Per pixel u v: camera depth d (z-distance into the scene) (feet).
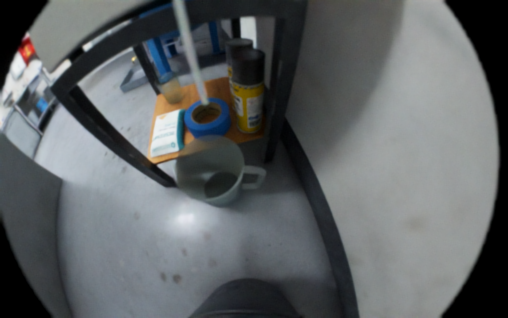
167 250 1.098
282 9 0.350
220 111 1.251
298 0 0.314
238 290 0.699
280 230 1.194
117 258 0.981
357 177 0.643
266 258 1.078
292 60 0.571
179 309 0.796
